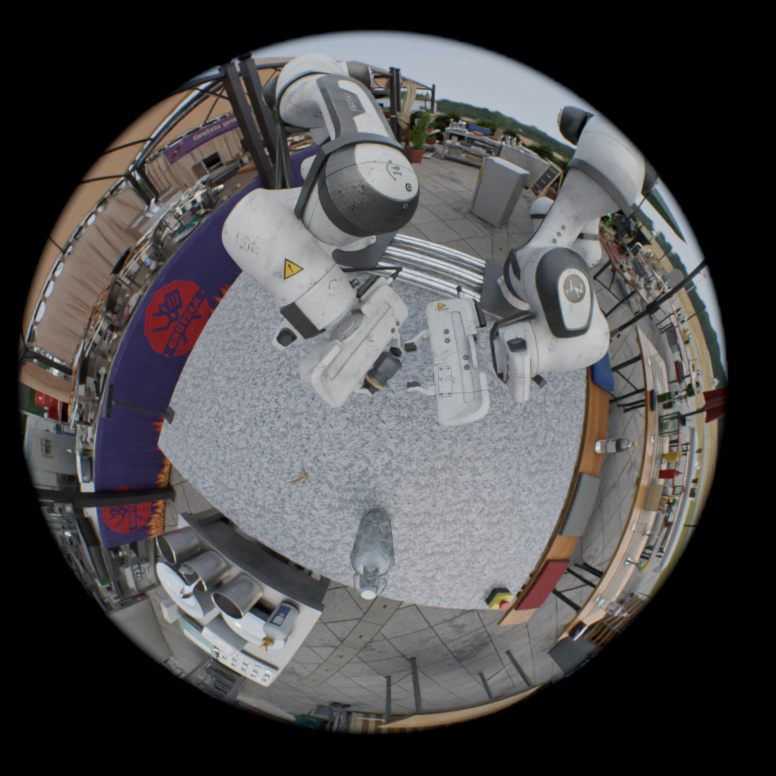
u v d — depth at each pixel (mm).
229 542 519
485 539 459
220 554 396
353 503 519
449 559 451
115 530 462
